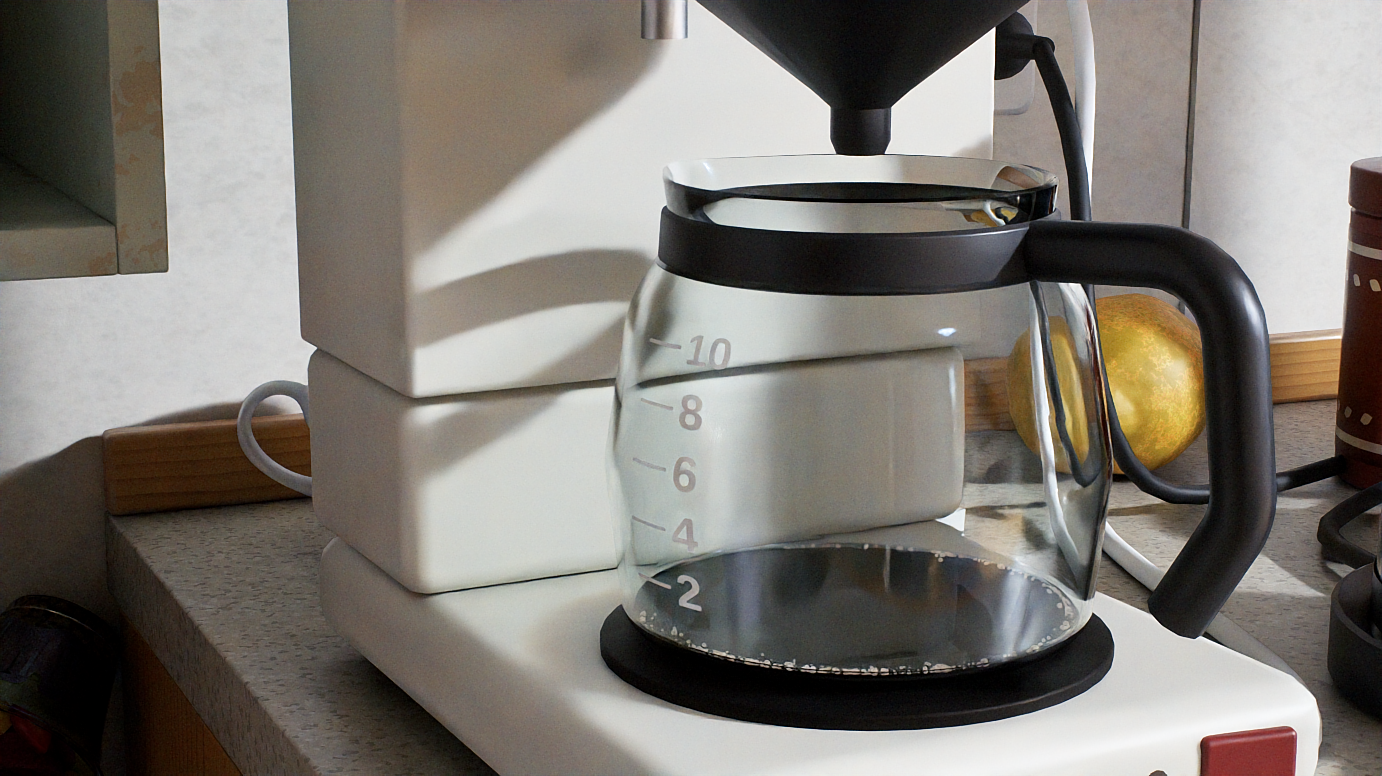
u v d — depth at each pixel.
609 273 0.646
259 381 0.920
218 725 0.741
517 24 0.620
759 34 0.560
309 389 0.707
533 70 0.625
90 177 0.680
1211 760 0.564
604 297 0.646
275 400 0.924
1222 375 0.530
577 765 0.547
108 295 0.890
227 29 0.889
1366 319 0.932
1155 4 1.058
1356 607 0.722
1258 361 0.529
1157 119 1.070
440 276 0.624
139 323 0.897
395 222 0.622
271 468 0.841
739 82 0.653
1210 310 0.529
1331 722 0.675
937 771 0.534
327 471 0.699
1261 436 0.532
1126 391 0.927
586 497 0.662
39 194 0.715
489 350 0.634
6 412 0.882
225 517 0.891
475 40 0.616
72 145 0.703
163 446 0.891
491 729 0.594
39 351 0.883
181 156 0.891
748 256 0.548
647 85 0.640
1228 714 0.570
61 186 0.726
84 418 0.895
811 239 0.541
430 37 0.610
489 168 0.624
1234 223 1.099
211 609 0.775
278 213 0.911
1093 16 1.046
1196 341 0.949
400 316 0.626
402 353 0.627
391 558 0.653
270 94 0.901
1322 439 1.036
